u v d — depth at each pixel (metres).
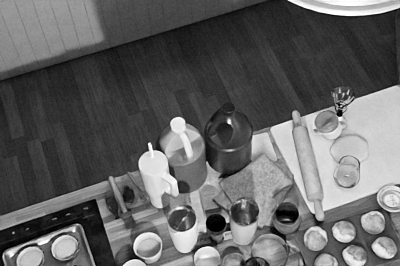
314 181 2.287
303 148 2.358
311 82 3.743
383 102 2.512
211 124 2.224
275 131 2.465
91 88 3.788
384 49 3.843
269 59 3.842
